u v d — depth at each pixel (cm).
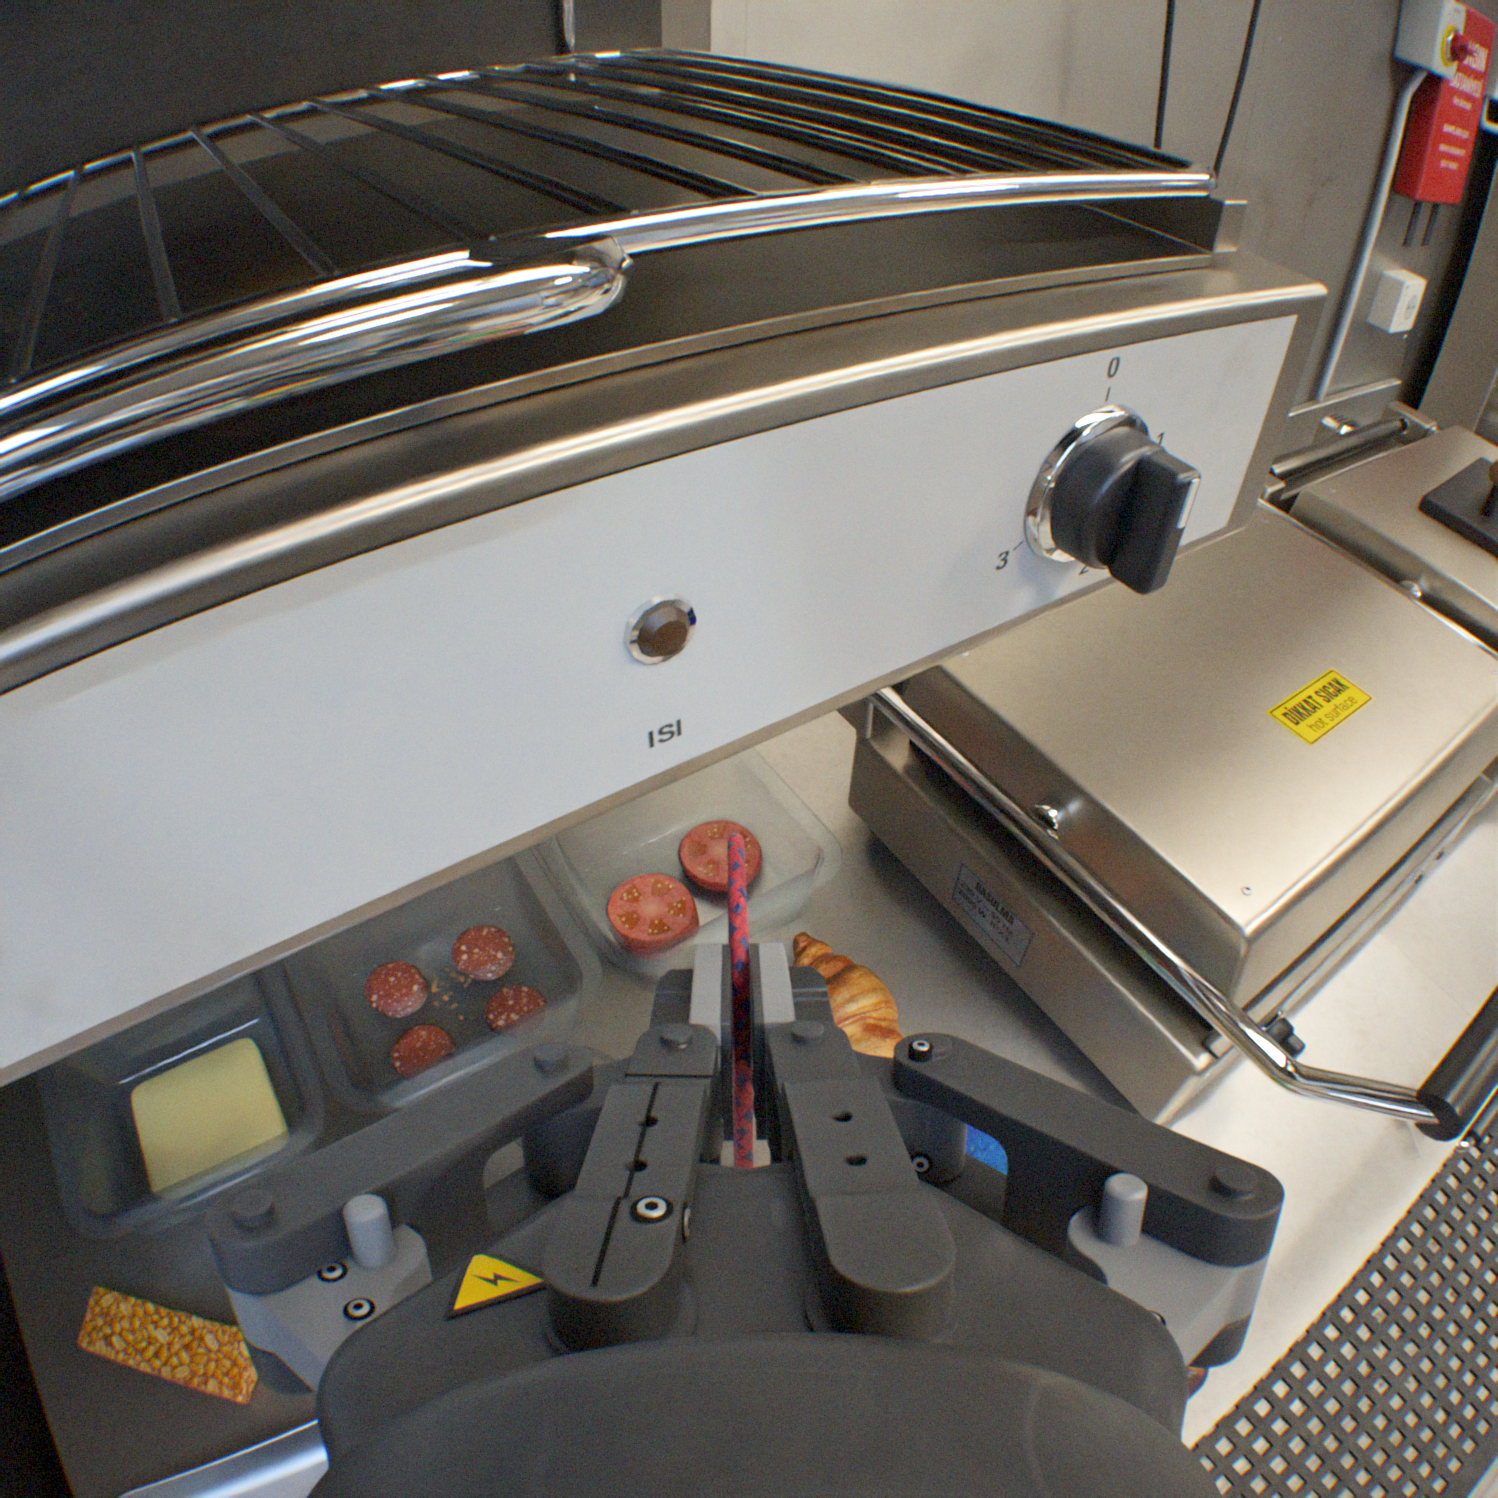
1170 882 46.7
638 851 71.0
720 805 74.5
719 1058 14.3
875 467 17.5
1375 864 51.6
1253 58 71.5
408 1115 11.6
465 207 22.9
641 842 71.6
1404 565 71.1
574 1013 61.1
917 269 19.0
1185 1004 50.8
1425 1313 115.4
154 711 12.2
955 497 19.4
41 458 6.5
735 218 14.6
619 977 63.2
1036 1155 11.4
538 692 16.3
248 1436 40.5
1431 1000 62.1
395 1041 57.3
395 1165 10.5
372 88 30.6
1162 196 19.7
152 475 12.4
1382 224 101.4
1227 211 21.4
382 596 13.3
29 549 11.4
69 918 13.1
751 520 16.6
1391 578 72.6
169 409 7.0
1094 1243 10.1
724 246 19.8
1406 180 94.8
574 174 25.6
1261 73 73.3
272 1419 41.5
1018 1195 11.7
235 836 14.3
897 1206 8.9
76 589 11.0
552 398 14.8
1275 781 50.7
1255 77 73.3
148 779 12.7
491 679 15.5
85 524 11.7
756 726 20.4
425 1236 10.7
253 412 13.7
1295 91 77.2
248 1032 58.6
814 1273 9.0
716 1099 13.8
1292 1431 105.5
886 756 64.7
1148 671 57.1
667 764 19.5
